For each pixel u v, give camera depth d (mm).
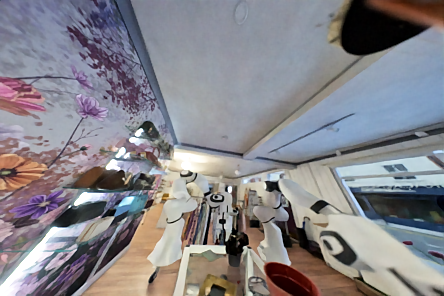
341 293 1207
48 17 396
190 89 1119
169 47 795
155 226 2585
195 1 588
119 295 954
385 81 768
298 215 2691
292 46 726
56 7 407
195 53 816
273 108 1256
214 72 934
